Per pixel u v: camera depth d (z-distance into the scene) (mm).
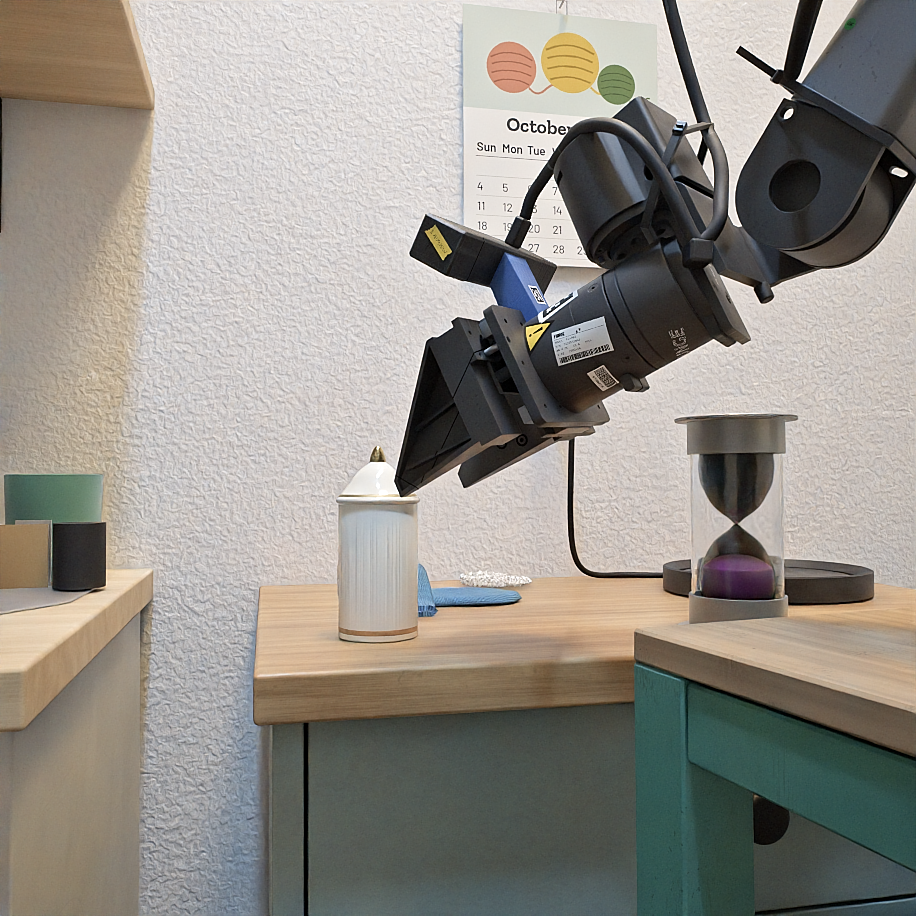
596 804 527
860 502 1006
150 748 839
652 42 958
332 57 893
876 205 404
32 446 824
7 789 409
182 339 855
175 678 845
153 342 849
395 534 556
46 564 657
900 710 277
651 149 439
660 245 453
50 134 835
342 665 485
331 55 893
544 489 928
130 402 844
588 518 937
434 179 912
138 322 847
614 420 946
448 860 507
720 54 984
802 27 362
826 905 561
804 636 396
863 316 1013
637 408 952
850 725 296
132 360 845
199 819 847
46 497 724
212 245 863
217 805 851
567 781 523
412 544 567
